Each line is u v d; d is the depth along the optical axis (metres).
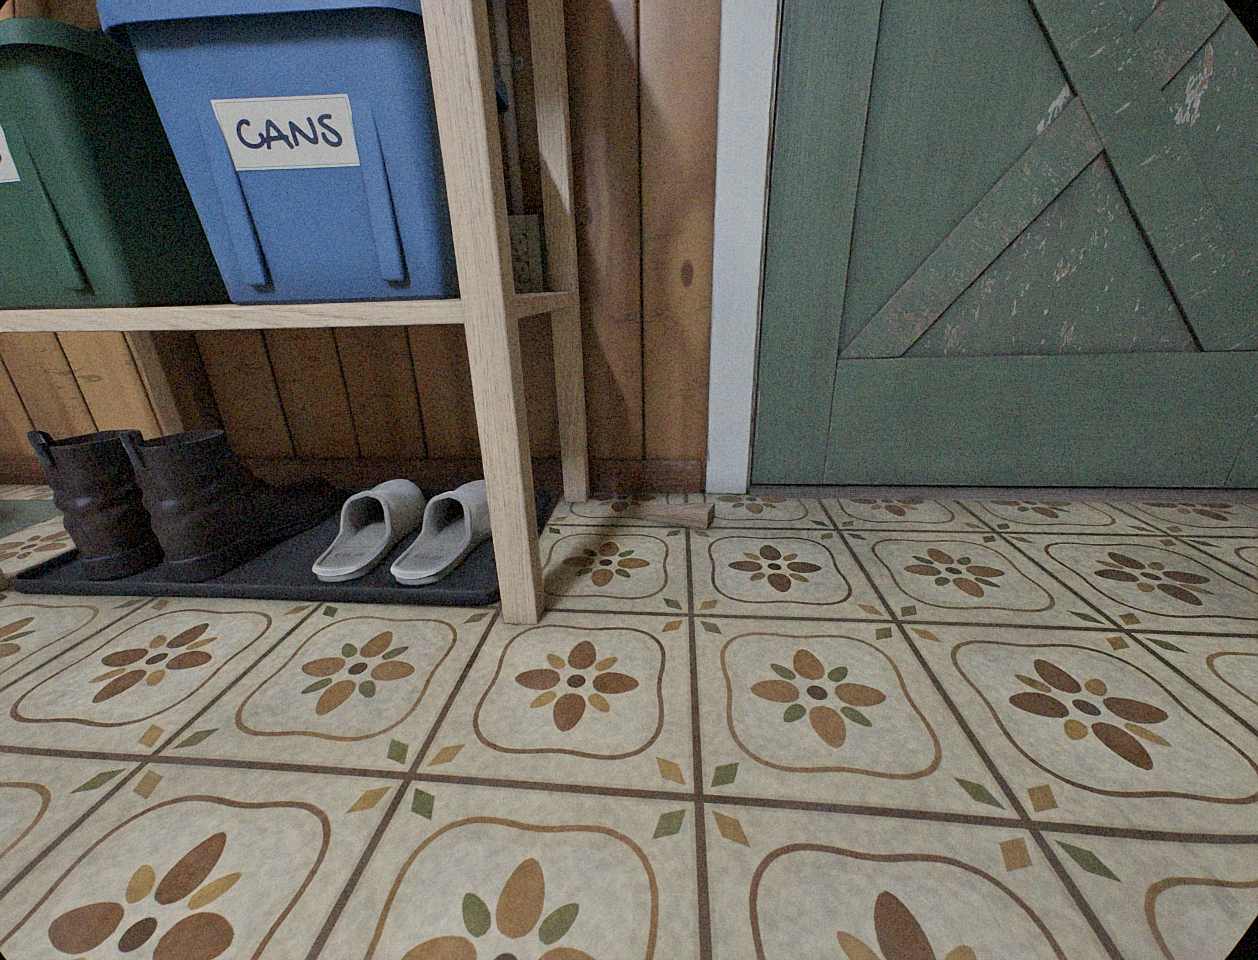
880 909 0.312
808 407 0.867
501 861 0.344
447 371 0.908
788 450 0.898
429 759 0.420
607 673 0.508
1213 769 0.393
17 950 0.302
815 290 0.799
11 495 1.024
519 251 0.782
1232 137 0.691
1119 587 0.617
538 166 0.775
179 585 0.648
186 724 0.464
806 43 0.690
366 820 0.374
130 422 1.013
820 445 0.889
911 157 0.735
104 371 0.978
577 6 0.700
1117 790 0.379
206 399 0.977
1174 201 0.717
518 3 0.706
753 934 0.302
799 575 0.664
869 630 0.556
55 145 0.505
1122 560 0.673
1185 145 0.694
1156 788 0.380
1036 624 0.557
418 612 0.613
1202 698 0.457
